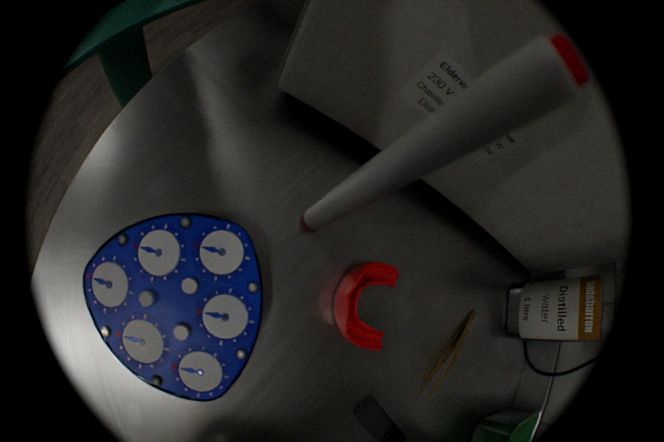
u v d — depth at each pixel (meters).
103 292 0.078
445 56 0.092
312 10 0.092
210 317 0.100
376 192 0.084
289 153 0.163
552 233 0.172
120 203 0.107
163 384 0.080
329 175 0.173
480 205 0.189
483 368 0.206
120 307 0.081
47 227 0.559
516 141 0.115
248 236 0.119
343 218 0.170
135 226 0.093
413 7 0.075
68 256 0.084
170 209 0.121
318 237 0.158
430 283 0.193
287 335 0.134
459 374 0.187
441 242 0.210
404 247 0.188
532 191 0.143
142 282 0.089
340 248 0.163
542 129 0.097
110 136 0.109
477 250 0.237
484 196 0.176
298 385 0.128
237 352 0.100
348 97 0.141
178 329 0.089
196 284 0.098
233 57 0.162
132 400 0.081
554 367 0.203
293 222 0.153
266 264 0.139
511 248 0.232
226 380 0.094
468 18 0.069
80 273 0.087
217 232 0.111
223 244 0.111
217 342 0.098
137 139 0.118
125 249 0.088
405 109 0.134
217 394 0.090
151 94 0.127
